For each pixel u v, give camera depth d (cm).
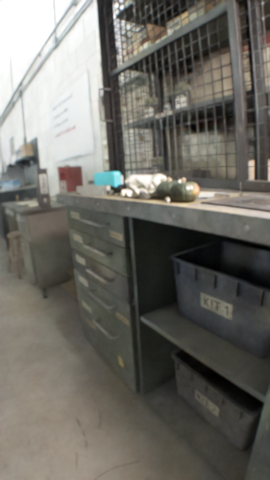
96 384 126.9
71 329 177.6
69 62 242.0
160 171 137.2
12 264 322.2
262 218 42.3
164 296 100.5
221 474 77.0
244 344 70.2
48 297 227.6
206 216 53.0
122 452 89.6
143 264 92.1
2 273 293.0
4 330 178.8
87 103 224.8
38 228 211.2
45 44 276.7
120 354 111.0
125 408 111.0
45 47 290.2
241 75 67.8
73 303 214.4
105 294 110.8
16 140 507.3
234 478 67.2
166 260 97.5
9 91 503.1
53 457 88.0
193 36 94.6
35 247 212.7
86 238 115.9
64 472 82.1
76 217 120.4
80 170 246.6
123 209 79.5
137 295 93.3
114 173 106.6
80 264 128.9
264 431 51.8
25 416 107.5
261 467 53.6
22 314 200.5
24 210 212.0
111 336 106.7
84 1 194.9
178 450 88.3
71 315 195.9
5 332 176.3
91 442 94.5
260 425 55.1
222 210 50.4
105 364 141.5
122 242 90.0
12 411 110.1
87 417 107.0
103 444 93.4
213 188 92.1
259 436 55.7
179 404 99.0
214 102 87.5
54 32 259.6
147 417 105.2
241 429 72.5
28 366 141.6
